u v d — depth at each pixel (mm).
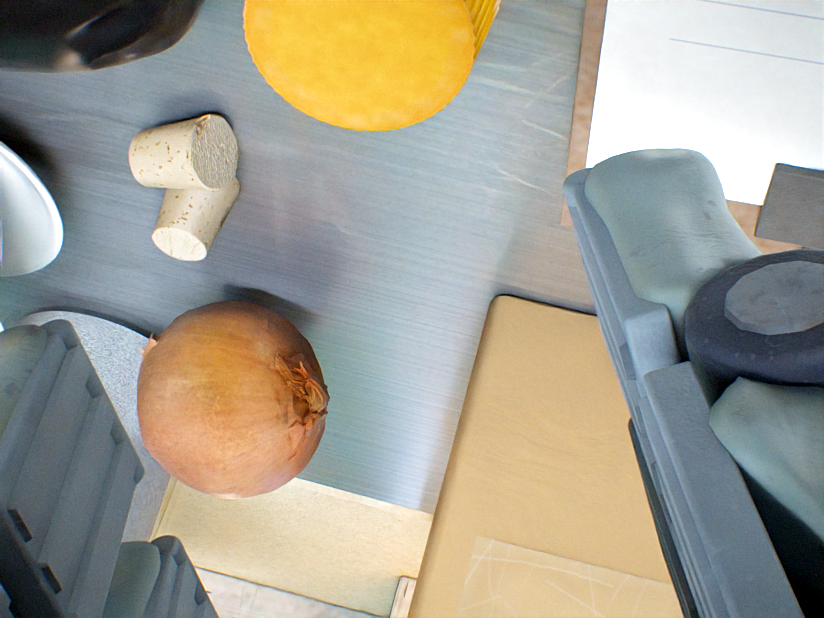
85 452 126
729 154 392
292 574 774
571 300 481
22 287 573
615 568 432
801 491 82
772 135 381
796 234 408
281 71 324
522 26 378
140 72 436
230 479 495
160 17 333
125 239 521
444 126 421
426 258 482
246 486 501
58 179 498
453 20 307
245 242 502
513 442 454
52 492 118
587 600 426
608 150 403
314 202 471
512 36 382
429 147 431
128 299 559
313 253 497
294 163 455
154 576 140
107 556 125
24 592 113
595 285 114
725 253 107
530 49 384
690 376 95
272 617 787
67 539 117
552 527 439
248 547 756
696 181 117
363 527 694
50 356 126
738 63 362
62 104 460
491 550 433
